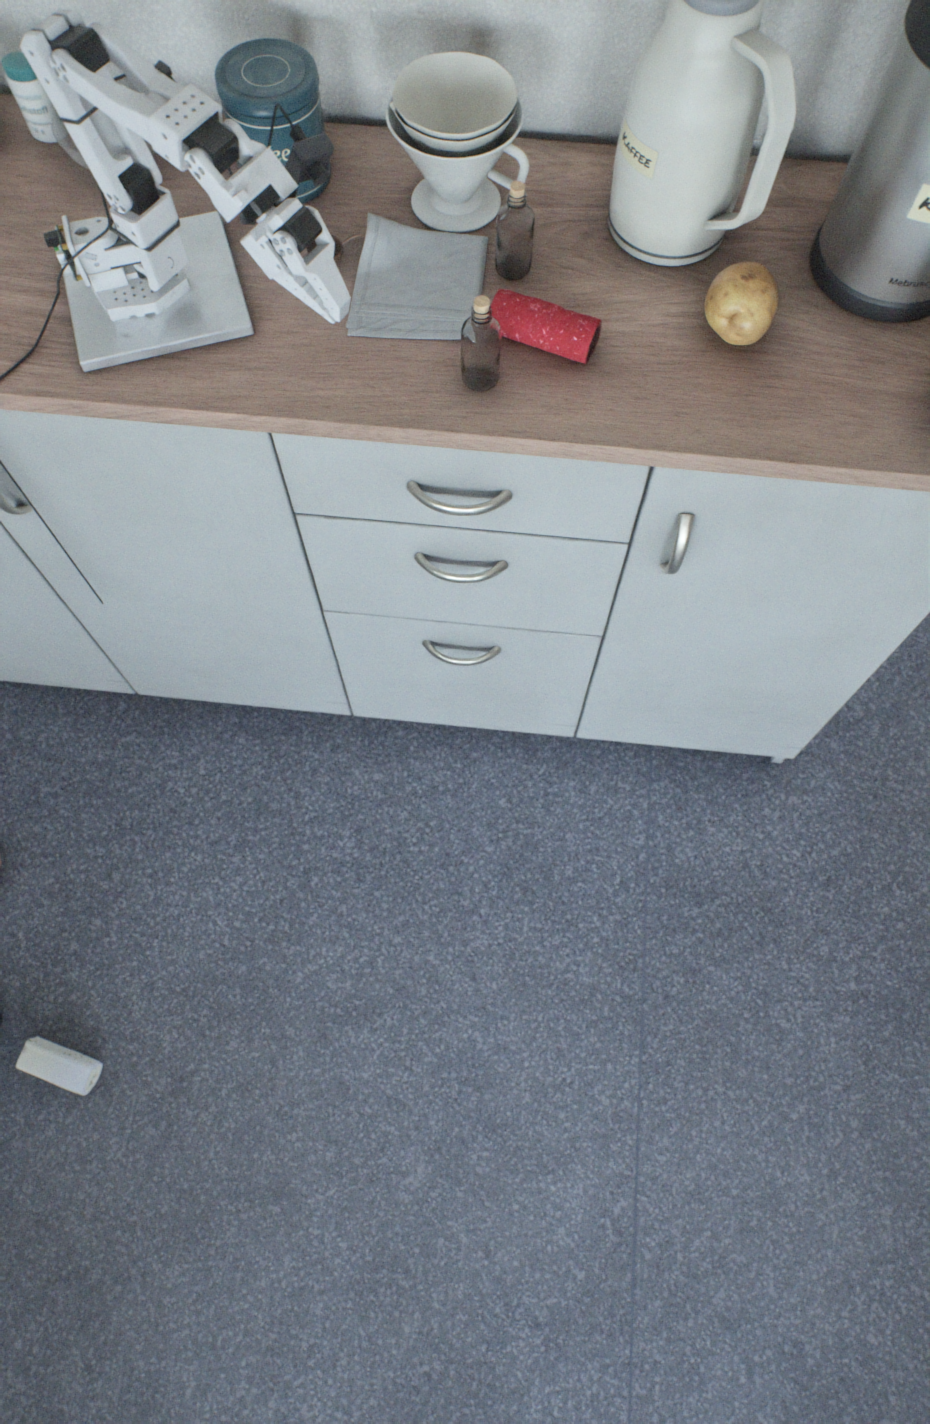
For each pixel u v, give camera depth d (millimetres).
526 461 972
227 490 1073
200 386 952
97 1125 1479
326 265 801
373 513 1087
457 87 989
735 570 1121
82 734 1741
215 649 1476
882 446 933
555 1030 1546
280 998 1560
